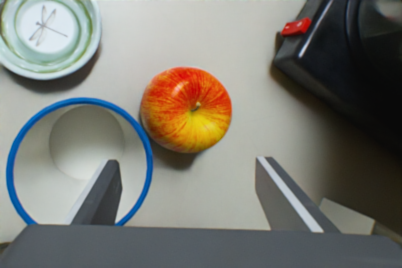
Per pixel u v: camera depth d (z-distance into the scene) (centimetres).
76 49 22.2
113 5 24.1
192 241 5.9
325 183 27.9
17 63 20.6
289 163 27.1
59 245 6.2
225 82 26.0
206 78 18.6
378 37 24.4
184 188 24.7
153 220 24.0
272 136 26.8
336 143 28.4
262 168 11.3
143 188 14.4
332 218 25.8
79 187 20.3
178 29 25.3
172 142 18.3
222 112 18.5
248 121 26.4
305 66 23.3
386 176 29.5
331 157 28.2
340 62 23.8
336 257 5.3
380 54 24.4
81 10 22.3
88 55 21.1
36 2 21.9
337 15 24.0
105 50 23.7
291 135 27.3
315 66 23.3
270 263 5.3
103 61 23.7
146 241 6.1
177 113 17.9
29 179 15.4
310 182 27.5
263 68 27.0
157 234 6.2
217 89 18.5
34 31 21.8
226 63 26.1
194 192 24.9
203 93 18.5
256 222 26.1
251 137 26.3
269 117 26.9
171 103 17.8
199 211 24.9
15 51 21.1
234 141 25.9
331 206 26.5
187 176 24.8
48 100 22.6
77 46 22.3
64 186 19.5
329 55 23.6
